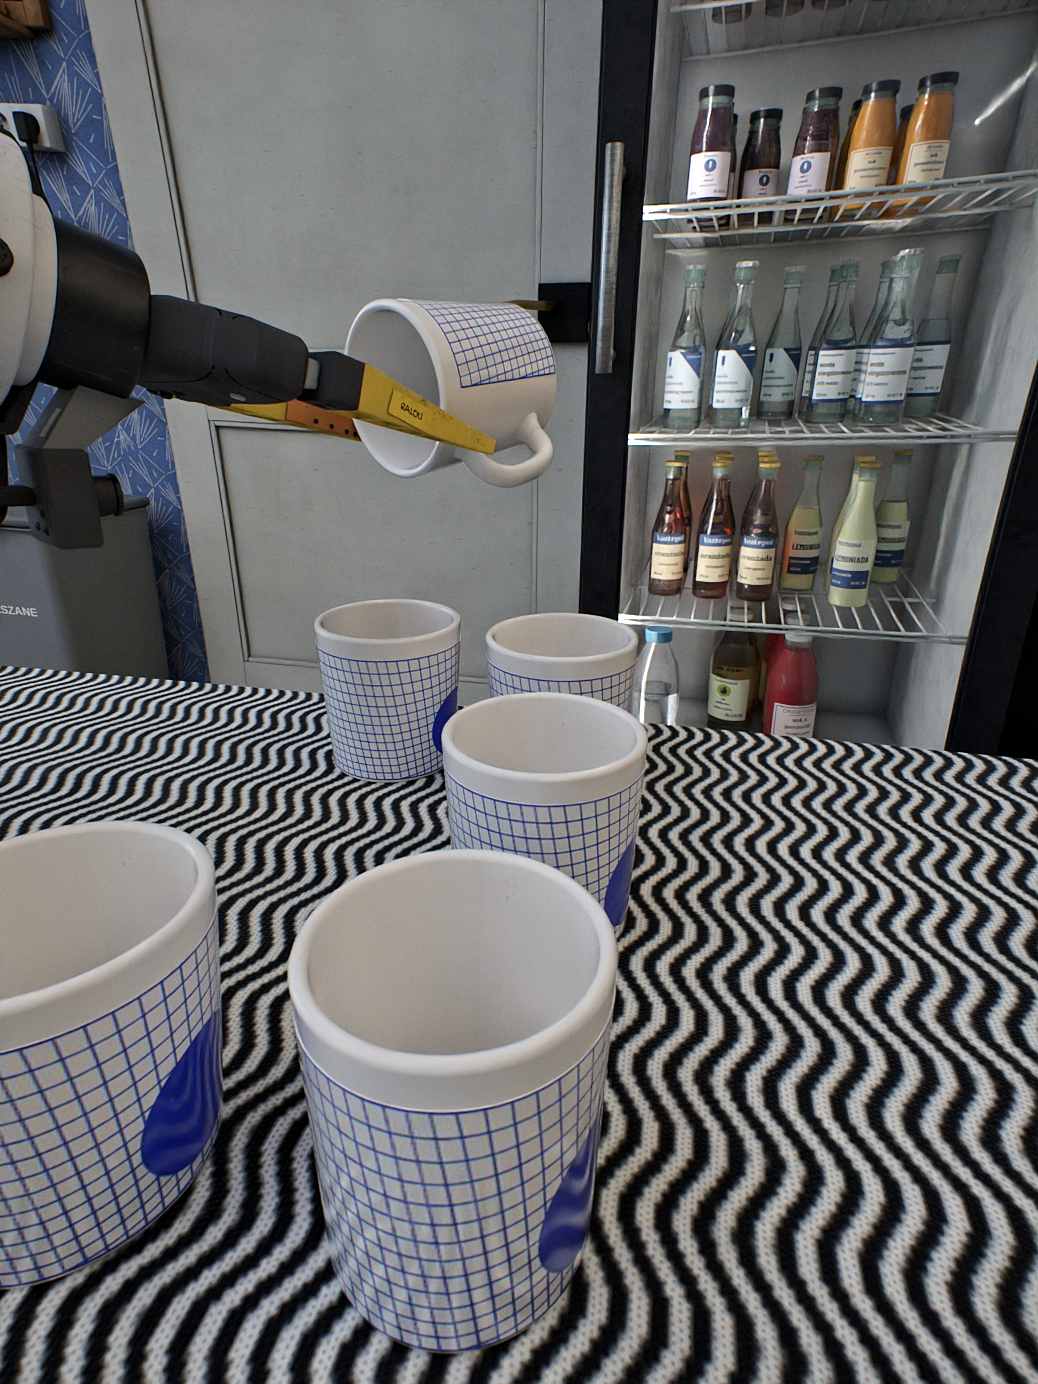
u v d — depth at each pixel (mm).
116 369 327
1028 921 367
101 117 1856
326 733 534
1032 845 421
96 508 337
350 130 1706
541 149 1626
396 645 437
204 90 1750
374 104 1681
